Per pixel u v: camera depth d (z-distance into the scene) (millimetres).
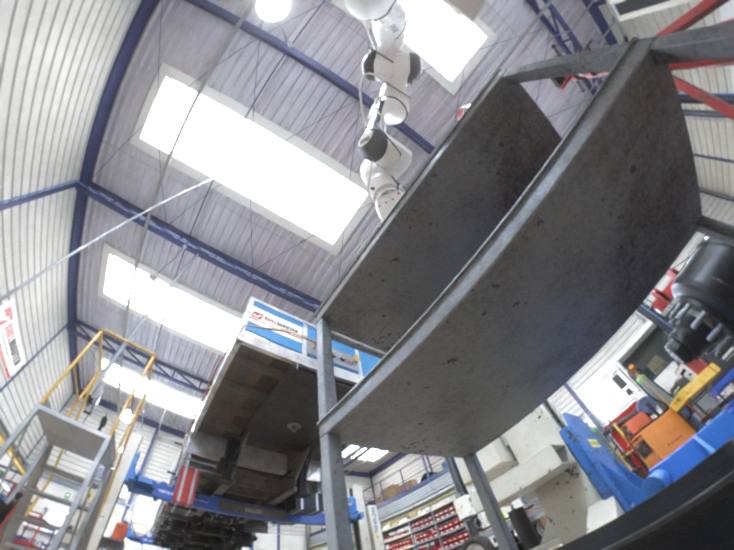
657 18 4044
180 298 9172
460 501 5106
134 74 4979
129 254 7390
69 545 1010
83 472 7342
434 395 410
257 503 3894
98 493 1502
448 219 636
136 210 6645
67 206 5523
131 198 6646
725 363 2446
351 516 4103
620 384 4473
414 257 672
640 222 313
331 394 506
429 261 685
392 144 734
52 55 2866
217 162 7136
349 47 5837
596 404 8499
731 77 3609
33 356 5815
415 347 349
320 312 734
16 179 3446
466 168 580
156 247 7539
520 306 344
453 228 650
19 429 1074
